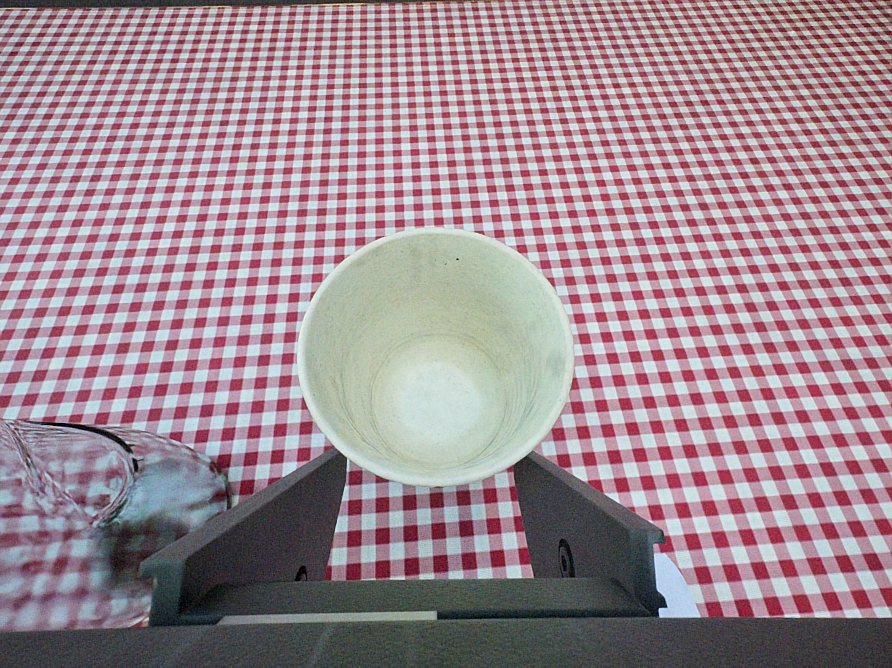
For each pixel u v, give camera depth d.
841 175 0.251
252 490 0.168
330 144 0.258
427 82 0.286
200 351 0.194
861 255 0.224
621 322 0.204
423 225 0.230
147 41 0.302
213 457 0.173
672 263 0.221
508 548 0.159
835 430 0.182
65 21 0.311
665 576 0.150
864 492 0.171
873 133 0.267
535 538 0.095
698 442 0.179
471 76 0.290
